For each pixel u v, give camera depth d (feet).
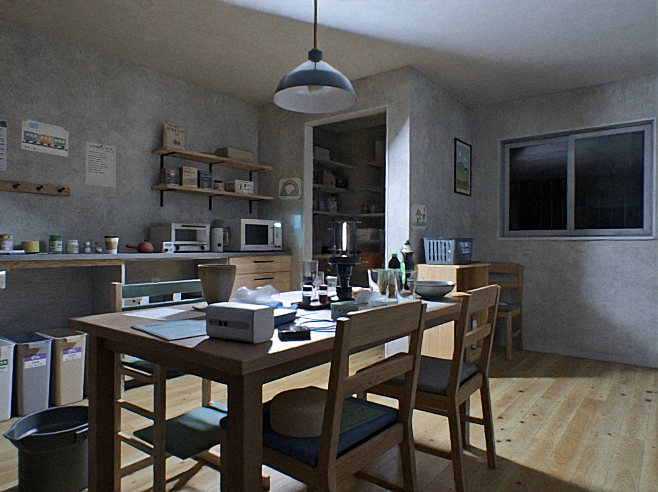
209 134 12.679
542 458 6.467
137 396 9.016
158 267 11.406
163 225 10.696
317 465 3.518
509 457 6.493
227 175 13.200
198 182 11.941
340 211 17.446
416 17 8.610
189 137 12.156
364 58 10.511
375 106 11.474
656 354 11.318
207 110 12.619
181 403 8.631
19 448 5.268
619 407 8.533
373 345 4.779
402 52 10.174
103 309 9.745
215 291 5.500
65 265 8.388
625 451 6.701
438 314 5.596
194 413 5.742
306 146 12.994
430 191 11.847
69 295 9.727
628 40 9.527
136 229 10.973
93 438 4.708
